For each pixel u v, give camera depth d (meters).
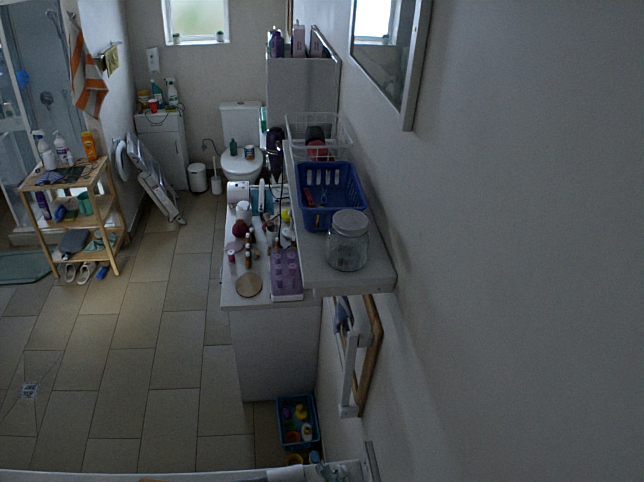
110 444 1.952
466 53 0.453
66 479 1.015
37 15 2.882
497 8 0.377
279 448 2.014
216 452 1.976
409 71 0.593
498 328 0.423
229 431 2.072
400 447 0.765
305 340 1.924
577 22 0.271
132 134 3.207
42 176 2.477
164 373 2.325
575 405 0.300
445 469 0.556
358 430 1.146
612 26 0.238
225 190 3.916
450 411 0.543
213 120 3.747
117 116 2.957
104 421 2.051
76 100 2.370
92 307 2.684
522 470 0.369
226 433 2.062
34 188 2.394
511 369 0.398
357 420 1.155
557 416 0.322
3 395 2.088
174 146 3.565
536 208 0.352
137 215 3.432
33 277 2.862
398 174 0.728
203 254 3.175
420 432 0.658
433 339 0.602
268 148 1.867
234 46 3.346
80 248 2.857
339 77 1.174
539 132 0.339
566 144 0.305
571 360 0.308
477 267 0.466
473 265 0.475
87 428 2.006
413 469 0.691
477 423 0.467
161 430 2.045
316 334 1.905
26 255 3.051
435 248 0.584
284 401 2.160
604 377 0.269
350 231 0.705
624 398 0.248
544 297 0.345
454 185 0.514
